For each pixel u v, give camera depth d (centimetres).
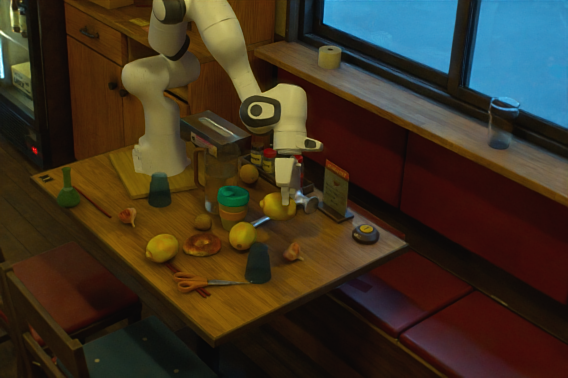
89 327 259.2
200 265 240.7
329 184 266.3
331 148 327.7
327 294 282.5
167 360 239.1
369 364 276.5
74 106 408.0
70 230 380.8
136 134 367.0
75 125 412.4
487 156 256.7
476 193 277.2
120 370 235.0
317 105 327.8
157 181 278.4
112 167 289.0
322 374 303.2
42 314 205.9
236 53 237.9
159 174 280.6
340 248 250.3
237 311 223.2
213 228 257.7
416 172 295.8
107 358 239.1
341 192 262.1
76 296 267.7
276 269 240.1
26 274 277.0
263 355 312.2
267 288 232.3
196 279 232.2
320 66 315.2
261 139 362.1
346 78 306.6
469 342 256.3
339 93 299.0
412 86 298.5
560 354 252.7
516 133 269.3
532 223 262.8
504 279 281.9
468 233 284.2
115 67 366.7
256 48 330.2
